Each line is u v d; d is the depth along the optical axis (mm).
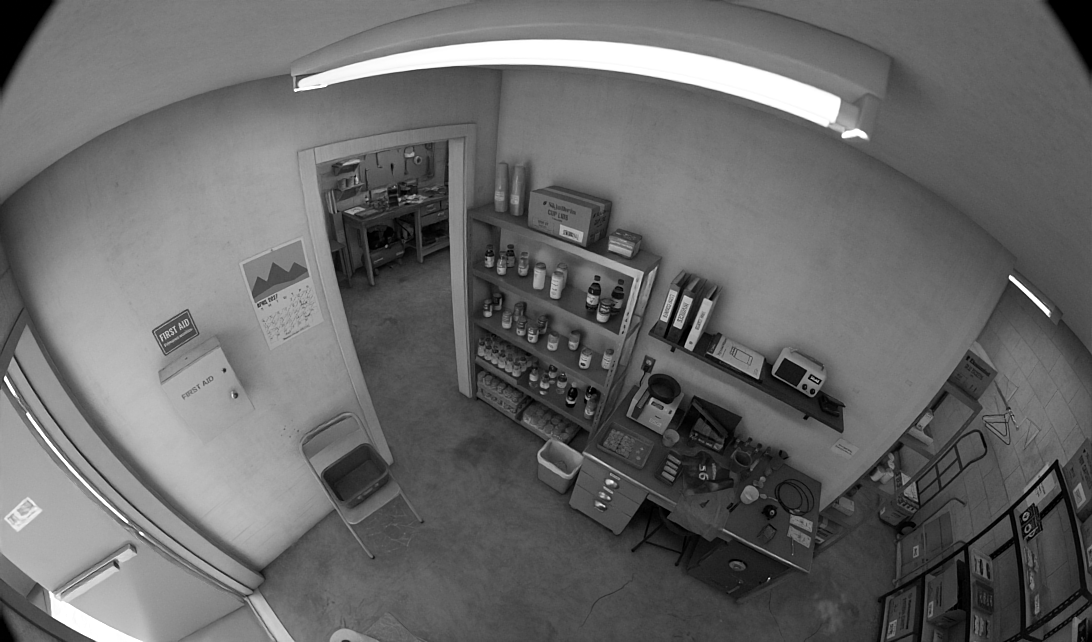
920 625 1058
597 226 1710
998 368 1549
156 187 629
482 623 1687
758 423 1860
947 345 1008
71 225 370
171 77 281
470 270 2232
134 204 577
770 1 170
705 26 233
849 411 1478
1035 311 1095
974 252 772
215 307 1018
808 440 1701
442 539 2061
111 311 614
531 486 2449
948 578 1078
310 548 1814
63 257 373
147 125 492
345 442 1963
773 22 196
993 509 1107
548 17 304
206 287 955
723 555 1709
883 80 165
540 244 2149
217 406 1065
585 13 282
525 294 2065
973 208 523
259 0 166
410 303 4003
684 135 1370
